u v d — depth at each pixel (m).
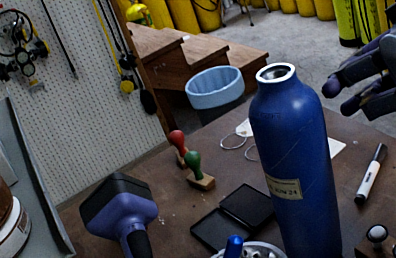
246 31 3.905
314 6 3.673
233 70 2.222
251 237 0.643
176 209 0.758
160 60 2.522
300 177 0.457
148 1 3.797
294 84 0.428
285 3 3.908
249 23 4.064
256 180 0.753
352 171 0.686
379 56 0.374
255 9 4.374
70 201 2.369
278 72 0.450
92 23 2.127
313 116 0.429
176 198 0.784
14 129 0.429
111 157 2.426
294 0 3.862
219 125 0.946
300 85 0.435
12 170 0.326
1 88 2.003
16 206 0.263
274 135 0.434
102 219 0.491
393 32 0.367
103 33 2.173
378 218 0.582
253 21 4.078
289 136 0.430
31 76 2.062
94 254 0.722
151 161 0.914
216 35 4.060
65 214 0.851
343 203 0.634
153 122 2.483
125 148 2.451
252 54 2.880
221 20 4.400
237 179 0.773
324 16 3.522
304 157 0.444
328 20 3.525
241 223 0.670
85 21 2.105
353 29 2.919
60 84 2.151
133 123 2.424
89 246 0.744
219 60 2.712
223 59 2.724
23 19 1.865
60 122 2.216
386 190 0.621
